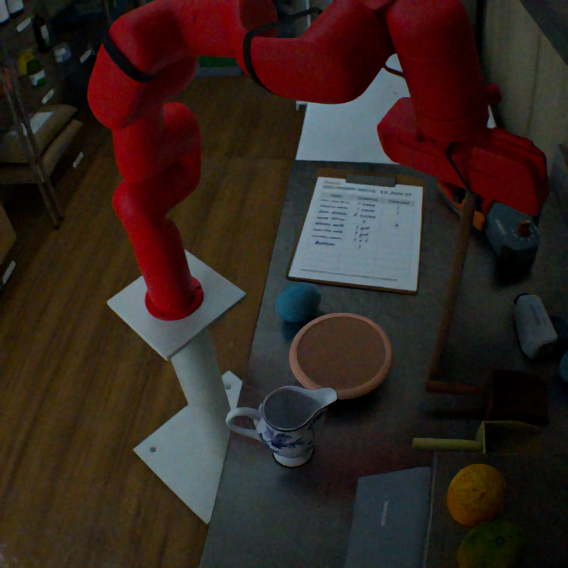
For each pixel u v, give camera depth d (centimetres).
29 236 254.9
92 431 177.5
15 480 163.6
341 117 140.4
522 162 46.9
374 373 75.5
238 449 74.1
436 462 58.7
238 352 196.7
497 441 69.3
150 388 188.8
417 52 42.0
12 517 153.0
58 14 299.1
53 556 143.3
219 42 56.3
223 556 62.7
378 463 70.3
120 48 57.7
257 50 47.5
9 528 149.8
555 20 38.1
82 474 165.5
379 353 77.8
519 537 44.6
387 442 72.4
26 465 168.0
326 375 76.2
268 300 92.9
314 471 70.6
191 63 72.9
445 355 81.3
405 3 42.3
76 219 259.6
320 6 188.3
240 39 49.3
